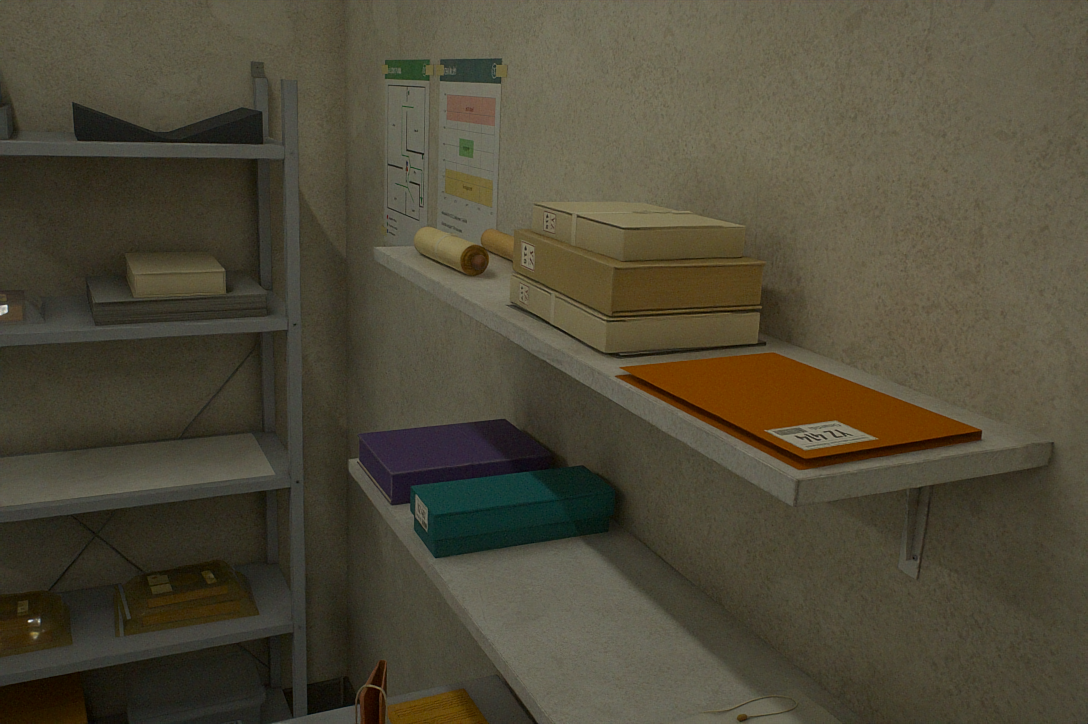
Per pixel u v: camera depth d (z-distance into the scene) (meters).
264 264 2.551
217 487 2.307
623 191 1.349
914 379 0.908
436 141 1.988
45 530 2.529
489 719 1.716
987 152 0.821
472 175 1.827
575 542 1.358
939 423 0.787
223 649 2.812
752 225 1.104
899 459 0.727
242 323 2.237
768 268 1.085
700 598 1.223
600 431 1.455
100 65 2.322
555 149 1.522
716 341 1.012
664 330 0.985
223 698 2.798
